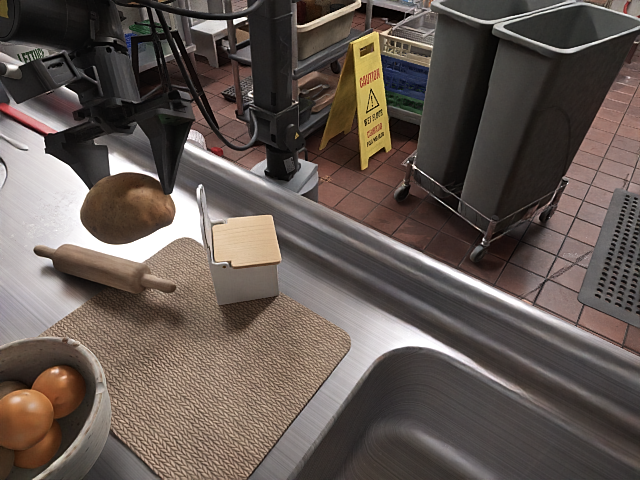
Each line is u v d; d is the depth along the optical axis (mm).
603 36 1600
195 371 535
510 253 1920
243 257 568
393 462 673
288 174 846
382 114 2330
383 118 2347
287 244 700
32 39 399
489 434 599
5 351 446
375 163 2392
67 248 625
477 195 1782
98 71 438
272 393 517
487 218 1748
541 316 527
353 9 2239
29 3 379
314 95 2556
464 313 572
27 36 394
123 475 454
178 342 563
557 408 515
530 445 559
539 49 1311
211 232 605
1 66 353
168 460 461
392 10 4255
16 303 607
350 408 537
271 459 468
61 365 451
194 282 635
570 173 2363
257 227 611
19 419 384
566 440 514
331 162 2391
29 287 627
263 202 701
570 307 1715
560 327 516
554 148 1649
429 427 682
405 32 2276
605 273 1835
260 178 713
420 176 2014
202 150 768
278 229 714
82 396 450
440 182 1943
